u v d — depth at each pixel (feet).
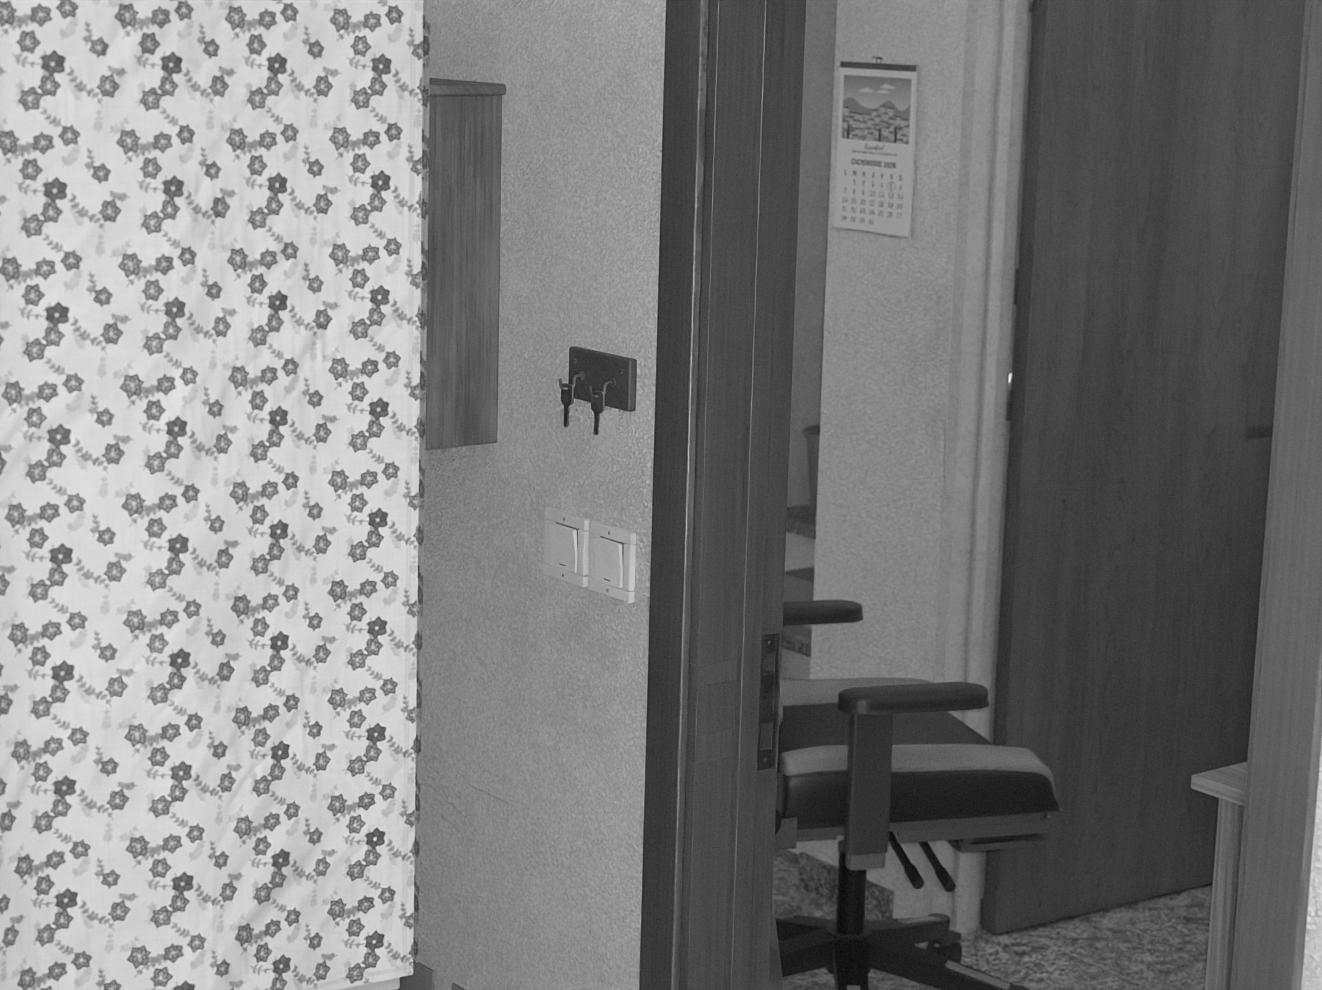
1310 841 6.973
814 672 16.389
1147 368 15.717
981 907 16.418
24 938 6.791
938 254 15.079
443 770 10.665
